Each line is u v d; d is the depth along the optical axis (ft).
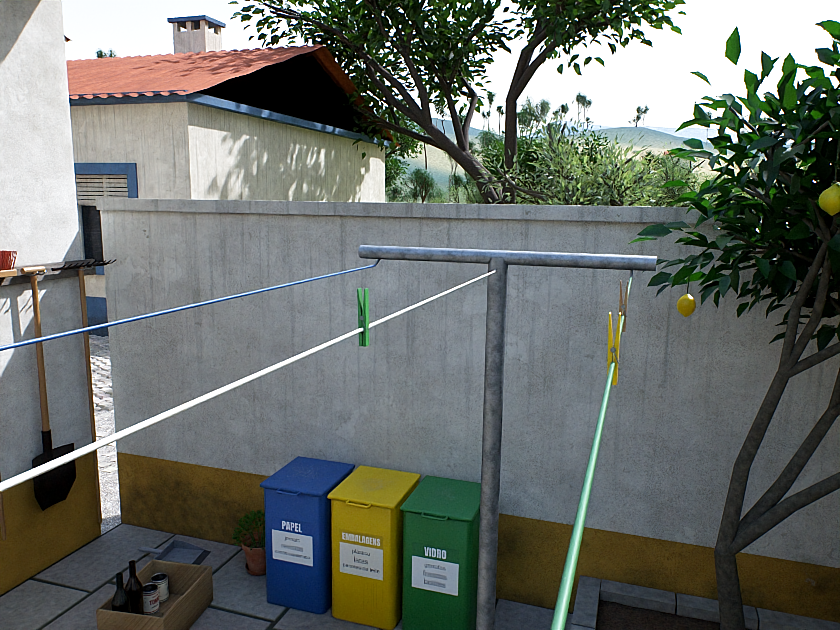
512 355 9.566
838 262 6.081
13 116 9.788
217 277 10.928
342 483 9.716
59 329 10.822
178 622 9.097
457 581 8.944
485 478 5.399
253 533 11.072
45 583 10.448
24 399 10.293
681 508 9.157
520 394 9.621
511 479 9.873
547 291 9.261
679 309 7.515
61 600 10.014
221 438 11.421
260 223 10.516
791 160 6.990
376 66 37.457
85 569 10.853
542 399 9.530
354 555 9.392
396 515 9.178
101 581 10.520
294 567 9.754
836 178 5.954
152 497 12.104
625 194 26.639
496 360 5.212
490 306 5.158
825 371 8.329
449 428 10.056
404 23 34.298
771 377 8.535
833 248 5.787
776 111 6.466
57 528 11.059
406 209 9.635
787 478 7.118
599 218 8.812
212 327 11.116
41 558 10.798
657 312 8.846
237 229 10.664
